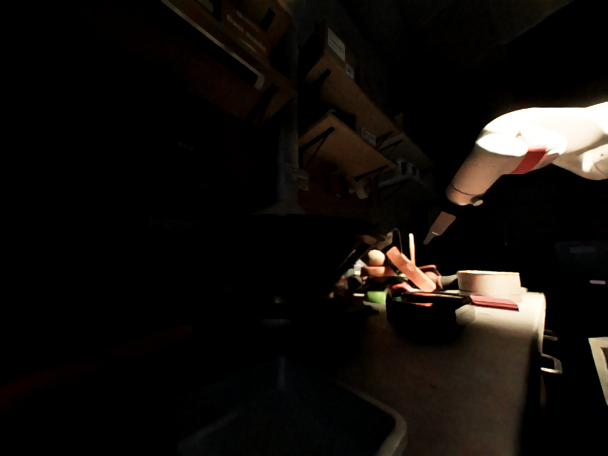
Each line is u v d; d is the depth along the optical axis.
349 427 0.104
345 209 1.172
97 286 0.487
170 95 0.588
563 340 3.019
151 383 0.158
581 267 2.863
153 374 0.170
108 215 0.518
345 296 0.388
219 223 0.223
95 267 0.518
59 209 0.298
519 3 1.515
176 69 0.602
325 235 0.233
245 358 0.191
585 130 0.471
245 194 0.759
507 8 1.534
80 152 0.312
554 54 1.859
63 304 0.310
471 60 1.850
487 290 0.517
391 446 0.076
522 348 0.229
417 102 1.758
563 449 1.255
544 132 0.425
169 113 0.626
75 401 0.144
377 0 1.138
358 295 0.578
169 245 0.495
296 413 0.120
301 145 0.936
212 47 0.521
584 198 3.303
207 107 0.640
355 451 0.098
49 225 0.312
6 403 0.117
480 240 3.026
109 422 0.123
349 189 1.130
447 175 2.840
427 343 0.230
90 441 0.085
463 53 1.789
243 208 0.748
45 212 0.289
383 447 0.076
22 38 0.477
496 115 2.493
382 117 1.129
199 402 0.109
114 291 0.503
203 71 0.603
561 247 2.982
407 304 0.297
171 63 0.587
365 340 0.234
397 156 1.632
